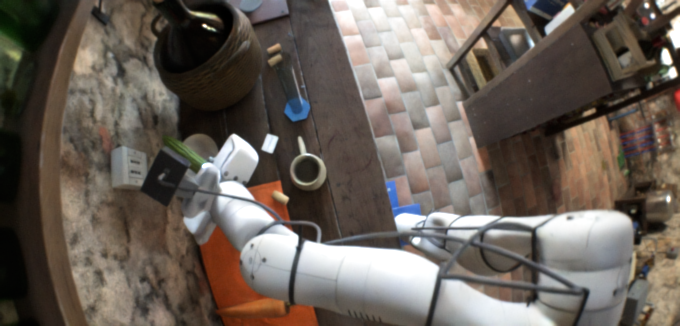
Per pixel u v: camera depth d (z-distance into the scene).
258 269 0.219
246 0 0.727
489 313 0.135
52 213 0.102
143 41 0.515
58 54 0.112
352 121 0.694
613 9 0.496
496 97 1.216
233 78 0.538
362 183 0.666
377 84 1.625
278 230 0.313
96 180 0.318
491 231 0.239
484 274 0.265
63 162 0.234
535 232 0.147
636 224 1.024
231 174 0.381
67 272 0.100
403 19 1.734
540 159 1.557
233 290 0.609
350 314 0.188
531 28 0.810
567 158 1.564
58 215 0.108
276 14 0.744
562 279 0.098
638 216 1.274
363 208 0.656
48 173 0.104
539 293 0.126
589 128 1.626
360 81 1.626
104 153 0.353
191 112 0.696
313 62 0.724
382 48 1.675
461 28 1.736
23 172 0.093
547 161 1.560
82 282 0.218
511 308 0.135
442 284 0.162
